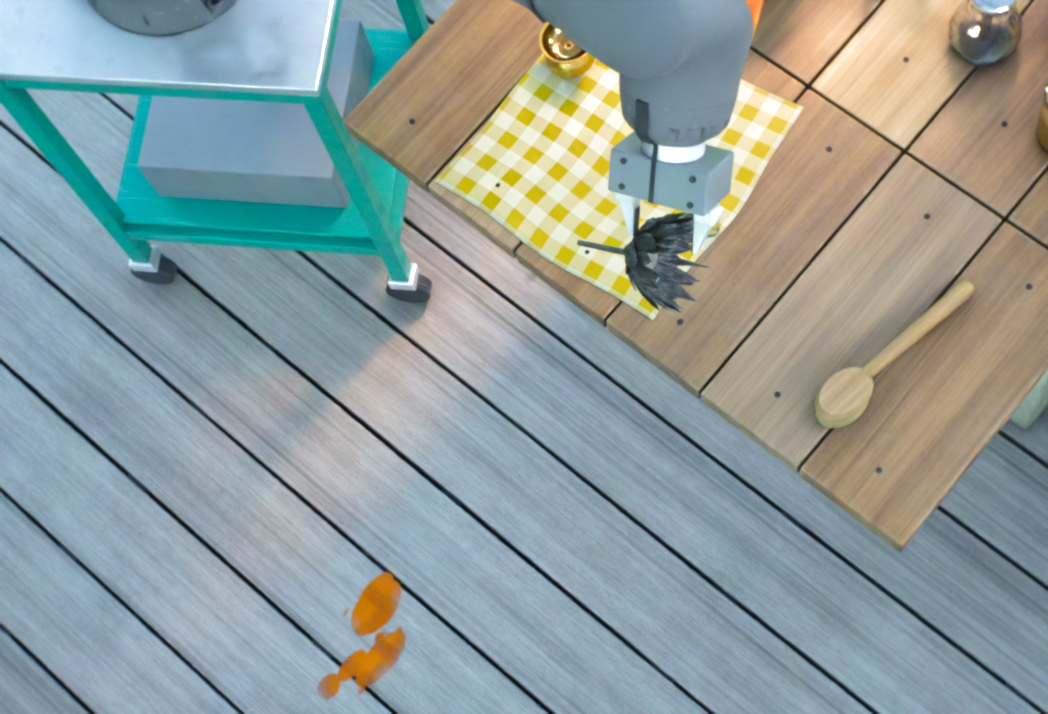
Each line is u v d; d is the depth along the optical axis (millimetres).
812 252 1957
